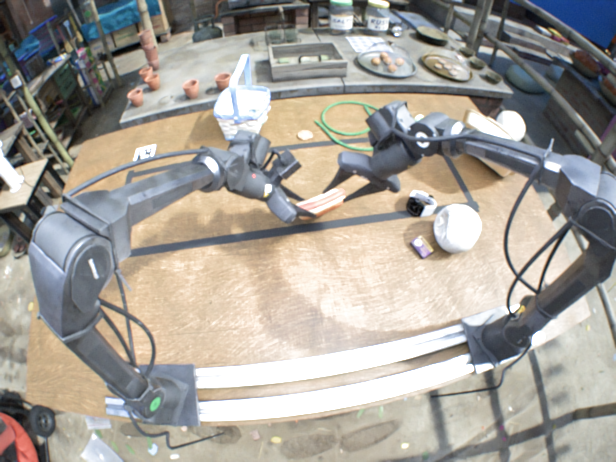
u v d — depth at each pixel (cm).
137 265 68.4
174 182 33.0
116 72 262.3
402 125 43.4
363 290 65.3
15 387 109.7
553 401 111.1
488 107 128.0
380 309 62.9
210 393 53.2
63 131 210.2
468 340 53.8
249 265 68.7
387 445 112.0
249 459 109.1
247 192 52.0
